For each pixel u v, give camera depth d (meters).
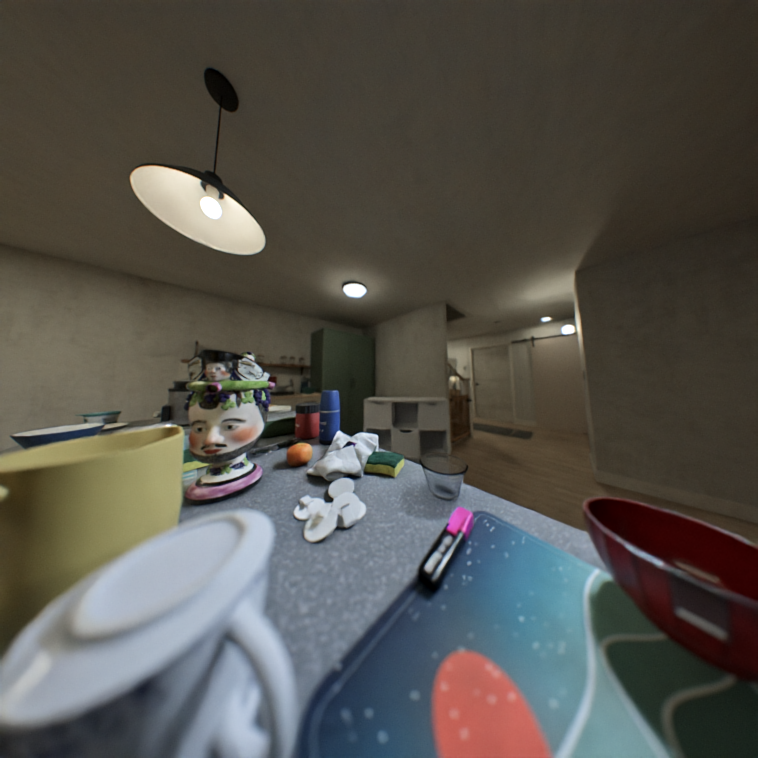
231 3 0.582
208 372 0.308
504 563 0.204
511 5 0.591
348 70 0.717
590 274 2.005
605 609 0.162
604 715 0.110
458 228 1.489
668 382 1.621
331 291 2.529
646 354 1.714
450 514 0.281
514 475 2.031
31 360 1.633
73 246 1.622
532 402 4.145
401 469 0.423
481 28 0.631
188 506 0.303
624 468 1.772
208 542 0.116
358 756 0.099
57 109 0.801
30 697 0.060
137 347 2.061
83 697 0.061
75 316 1.802
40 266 1.690
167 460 0.205
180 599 0.083
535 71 0.722
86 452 0.212
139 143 0.927
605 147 0.965
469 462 2.360
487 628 0.151
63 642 0.071
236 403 0.333
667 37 0.646
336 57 0.687
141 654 0.070
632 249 1.742
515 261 1.915
